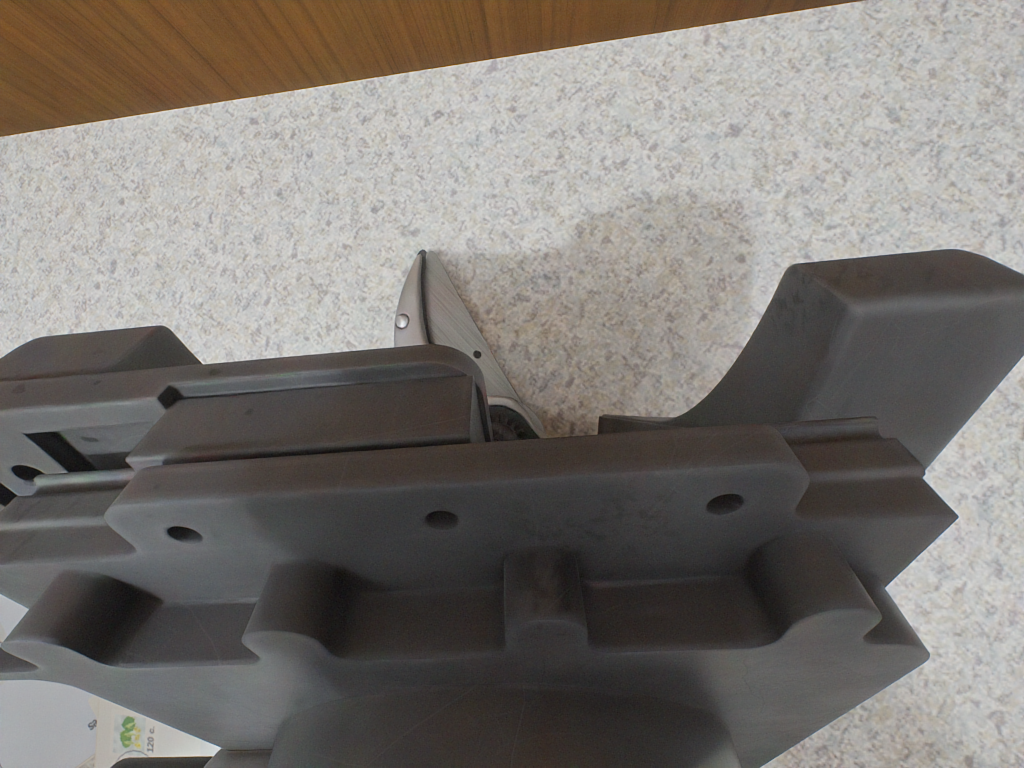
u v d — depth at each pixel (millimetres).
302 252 190
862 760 147
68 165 212
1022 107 151
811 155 161
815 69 162
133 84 351
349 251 187
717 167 166
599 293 170
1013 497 145
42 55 322
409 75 187
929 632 146
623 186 171
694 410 76
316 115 193
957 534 147
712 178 166
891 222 155
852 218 157
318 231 190
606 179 172
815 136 161
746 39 167
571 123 175
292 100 195
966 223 152
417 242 182
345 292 186
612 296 169
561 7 291
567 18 300
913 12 158
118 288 204
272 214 194
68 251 210
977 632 144
